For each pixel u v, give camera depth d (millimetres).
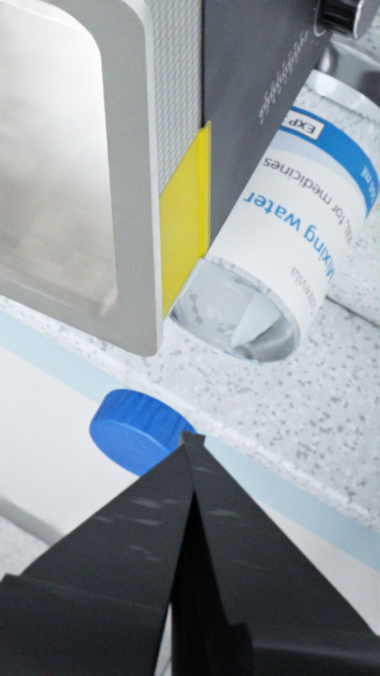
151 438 635
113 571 224
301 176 677
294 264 664
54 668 198
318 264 673
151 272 520
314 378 849
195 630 246
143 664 198
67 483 834
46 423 845
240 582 226
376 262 826
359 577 839
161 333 553
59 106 609
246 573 228
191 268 573
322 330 861
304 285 667
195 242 565
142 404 642
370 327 867
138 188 486
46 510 826
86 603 203
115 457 664
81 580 221
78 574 222
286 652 200
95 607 203
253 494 848
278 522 844
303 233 669
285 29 563
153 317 541
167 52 464
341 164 685
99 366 845
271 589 225
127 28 430
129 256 519
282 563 232
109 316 556
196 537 244
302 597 224
